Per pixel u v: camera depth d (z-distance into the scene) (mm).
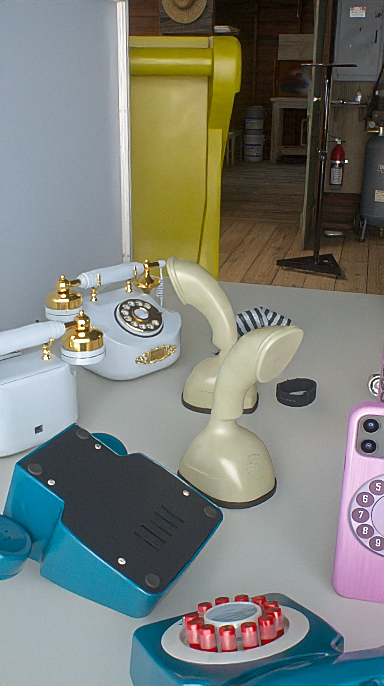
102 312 1103
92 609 642
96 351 922
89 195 1459
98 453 701
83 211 1438
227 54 1739
